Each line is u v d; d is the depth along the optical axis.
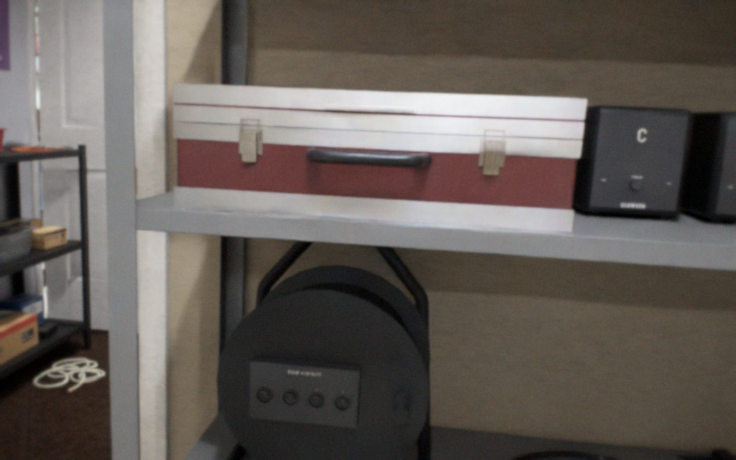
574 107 0.680
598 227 0.743
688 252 0.667
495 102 0.689
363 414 0.876
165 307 1.207
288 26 1.102
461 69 1.077
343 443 0.887
